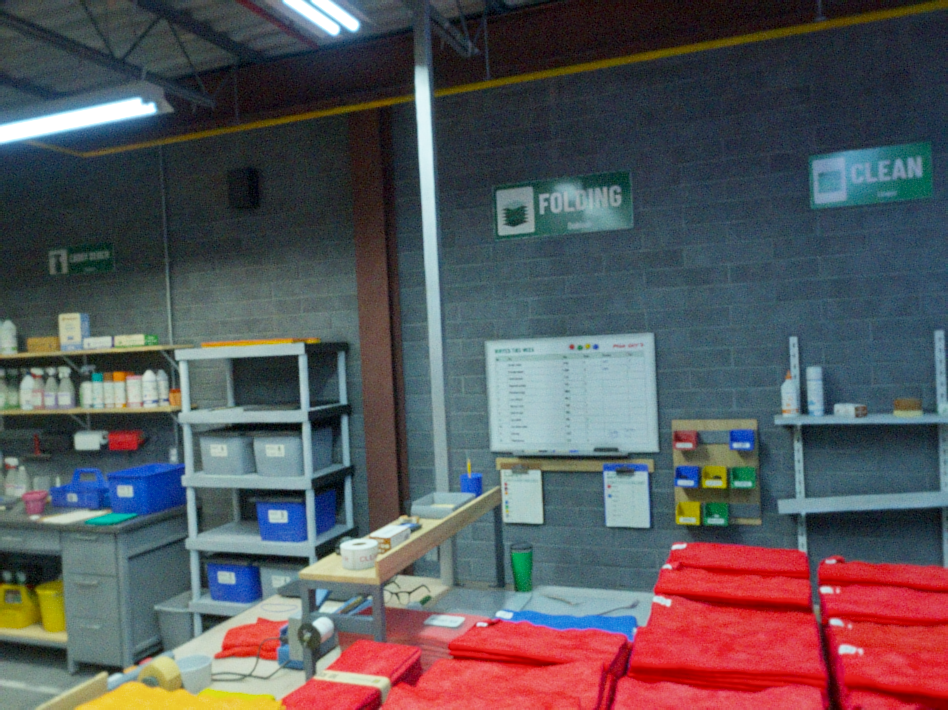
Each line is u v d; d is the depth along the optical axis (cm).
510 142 411.6
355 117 427.4
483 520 423.6
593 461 399.0
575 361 400.9
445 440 288.6
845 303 356.6
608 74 392.4
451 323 426.8
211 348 427.6
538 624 210.6
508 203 412.7
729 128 372.3
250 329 474.5
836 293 357.8
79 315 490.8
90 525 435.4
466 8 404.3
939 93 340.7
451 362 427.5
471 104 418.8
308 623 193.6
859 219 353.6
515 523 417.4
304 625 194.1
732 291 374.0
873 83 349.8
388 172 436.4
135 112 346.4
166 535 466.2
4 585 490.8
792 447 366.6
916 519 349.2
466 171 421.4
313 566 209.3
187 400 437.6
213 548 431.2
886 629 184.7
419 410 435.5
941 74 340.2
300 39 359.0
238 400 479.7
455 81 408.8
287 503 416.8
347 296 449.6
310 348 411.9
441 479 289.7
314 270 457.1
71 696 174.9
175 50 435.8
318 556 430.5
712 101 374.7
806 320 362.7
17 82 470.3
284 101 448.2
